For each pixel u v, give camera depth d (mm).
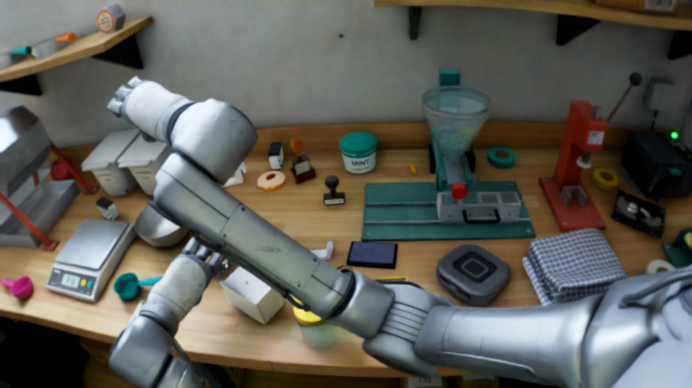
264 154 1123
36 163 899
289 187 985
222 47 947
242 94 1033
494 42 883
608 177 894
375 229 828
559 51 870
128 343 433
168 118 435
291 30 912
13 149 785
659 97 856
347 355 609
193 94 1040
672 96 845
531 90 950
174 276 547
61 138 1164
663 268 616
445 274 668
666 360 140
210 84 1018
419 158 1038
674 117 920
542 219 813
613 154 988
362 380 1273
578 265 620
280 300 688
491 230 793
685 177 763
